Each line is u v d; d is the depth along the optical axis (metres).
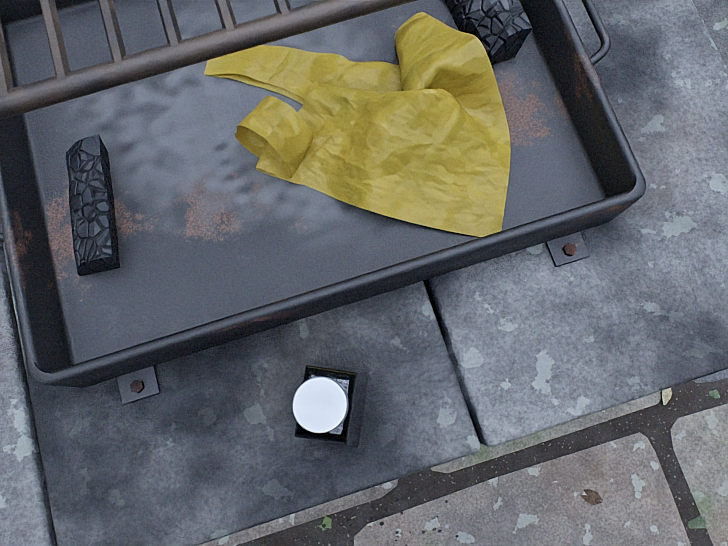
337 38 0.664
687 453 1.037
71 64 0.663
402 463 0.569
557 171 0.625
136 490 0.567
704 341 0.591
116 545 0.556
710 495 1.020
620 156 0.565
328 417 0.406
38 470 0.578
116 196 0.626
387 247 0.608
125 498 0.565
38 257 0.584
